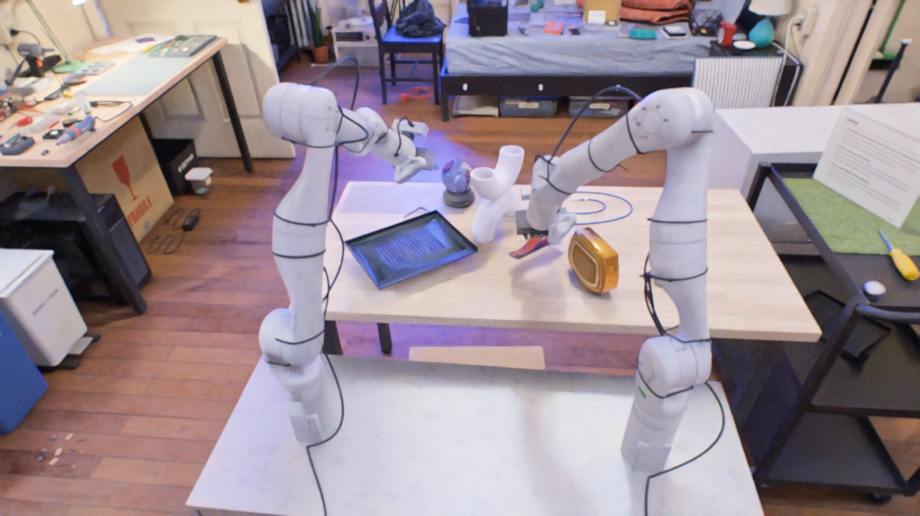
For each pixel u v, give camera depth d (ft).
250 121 11.109
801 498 5.557
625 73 11.798
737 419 4.910
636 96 3.163
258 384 4.414
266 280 8.501
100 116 7.171
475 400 4.224
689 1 12.183
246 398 4.309
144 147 9.443
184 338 7.586
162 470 6.029
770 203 6.420
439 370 4.466
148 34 10.003
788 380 6.264
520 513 3.528
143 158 9.423
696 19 12.247
